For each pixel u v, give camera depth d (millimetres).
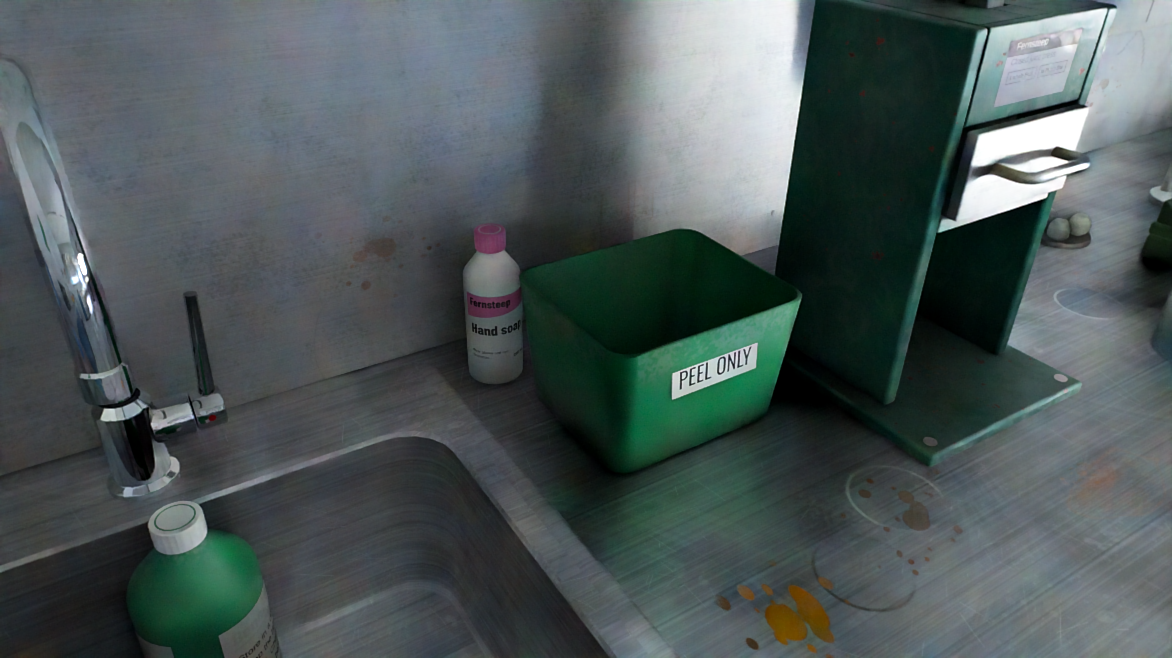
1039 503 704
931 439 748
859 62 711
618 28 838
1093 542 668
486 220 853
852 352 805
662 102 907
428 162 791
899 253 727
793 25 959
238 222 721
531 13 781
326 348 820
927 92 664
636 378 658
